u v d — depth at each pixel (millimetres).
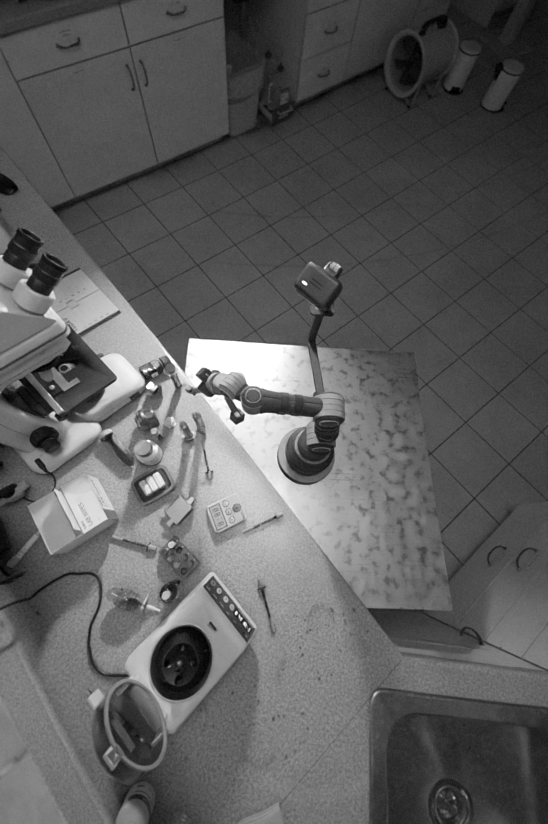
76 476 890
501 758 921
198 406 982
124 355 1018
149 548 836
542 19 3713
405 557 993
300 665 792
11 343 597
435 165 2798
